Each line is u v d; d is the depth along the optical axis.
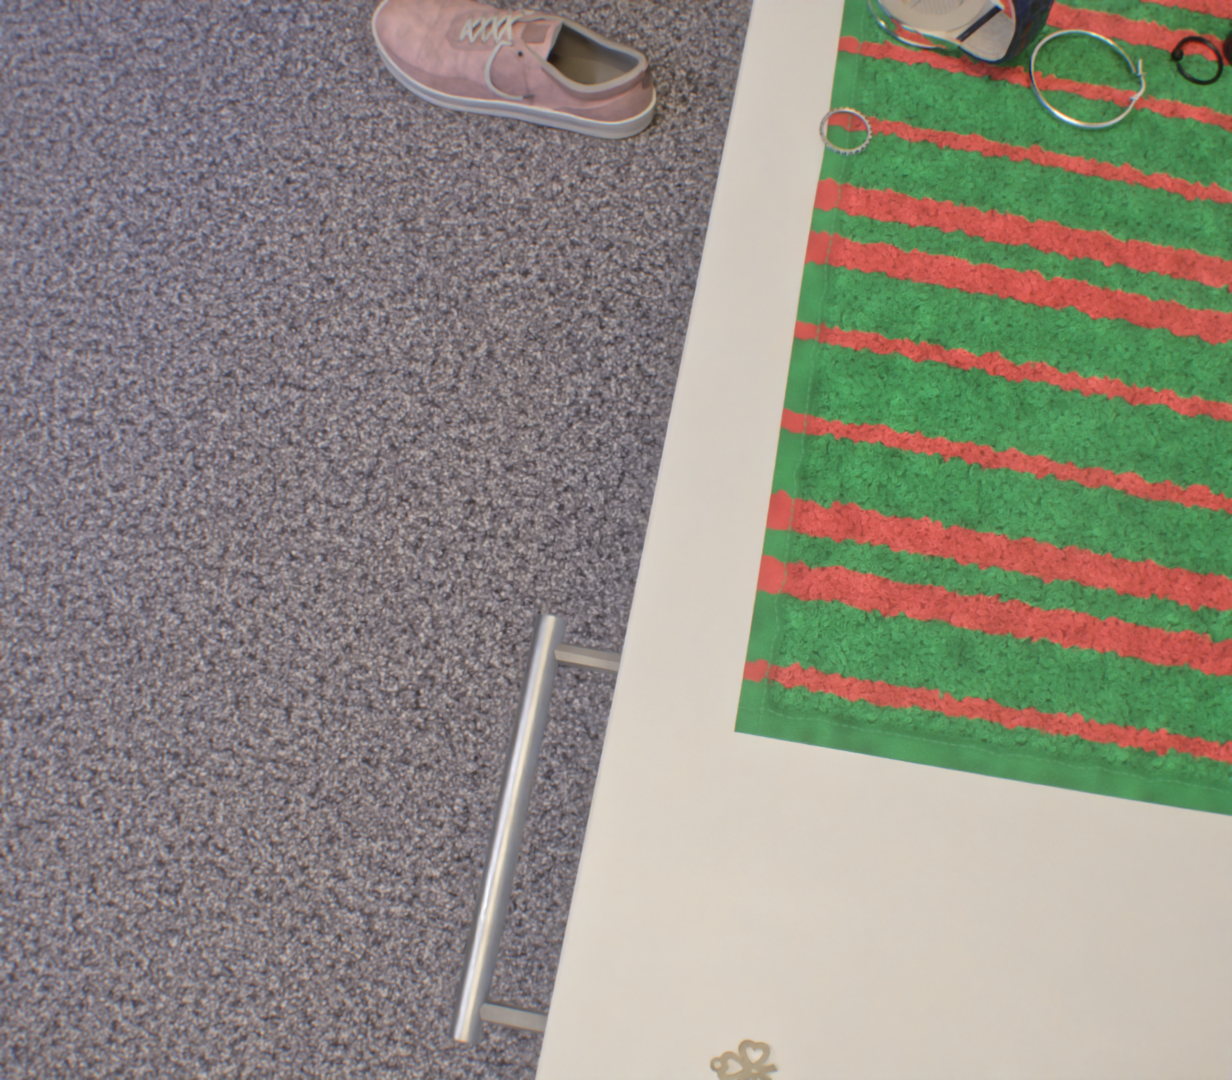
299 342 1.273
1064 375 0.477
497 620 1.217
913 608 0.460
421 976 1.152
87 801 1.183
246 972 1.152
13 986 1.148
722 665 0.460
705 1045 0.434
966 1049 0.433
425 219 1.299
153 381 1.266
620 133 1.303
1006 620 0.459
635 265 1.287
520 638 1.214
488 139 1.317
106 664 1.209
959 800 0.450
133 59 1.341
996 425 0.473
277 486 1.244
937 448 0.472
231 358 1.270
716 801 0.451
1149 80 0.503
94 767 1.190
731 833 0.448
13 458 1.251
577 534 1.233
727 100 1.325
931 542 0.465
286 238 1.296
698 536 0.469
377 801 1.184
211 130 1.322
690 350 0.483
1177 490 0.468
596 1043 0.434
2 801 1.183
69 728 1.197
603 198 1.302
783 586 0.462
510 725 1.197
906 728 0.451
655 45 1.339
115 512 1.239
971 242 0.488
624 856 0.447
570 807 1.182
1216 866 0.444
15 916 1.161
